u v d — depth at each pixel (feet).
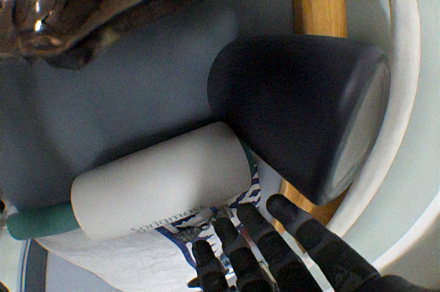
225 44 0.345
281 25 0.372
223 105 0.318
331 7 0.349
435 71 0.166
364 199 0.305
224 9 0.304
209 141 0.291
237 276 0.254
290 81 0.176
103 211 0.233
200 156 0.277
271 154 0.228
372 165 0.272
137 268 0.597
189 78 0.351
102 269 0.515
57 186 0.312
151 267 0.631
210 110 0.406
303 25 0.353
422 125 0.285
